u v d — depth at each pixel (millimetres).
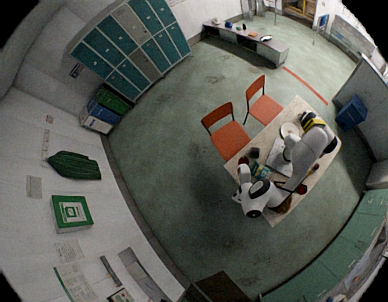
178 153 2222
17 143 700
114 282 909
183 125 2288
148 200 2259
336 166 1277
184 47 2246
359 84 590
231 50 2273
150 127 2532
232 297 1419
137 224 1982
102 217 1501
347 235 761
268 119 1404
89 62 1404
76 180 1486
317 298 419
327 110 1428
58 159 1260
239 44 2105
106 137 2994
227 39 2209
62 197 999
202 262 1751
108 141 2944
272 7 1898
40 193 836
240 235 1667
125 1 853
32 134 1005
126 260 1205
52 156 1183
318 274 743
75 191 1362
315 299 430
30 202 658
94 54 1354
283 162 987
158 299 982
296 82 1702
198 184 2018
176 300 1216
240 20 2399
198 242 1844
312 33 1540
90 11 799
